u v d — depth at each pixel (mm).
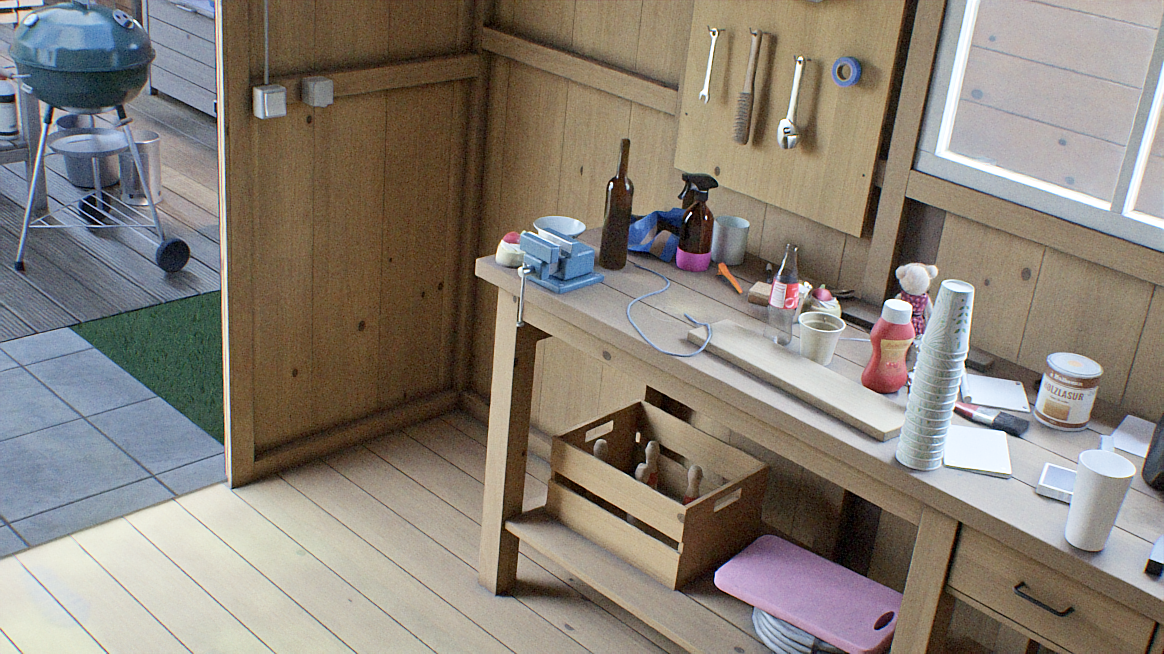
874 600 2961
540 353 3986
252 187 3463
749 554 3078
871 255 3029
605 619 3361
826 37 2954
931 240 2956
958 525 2367
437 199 3934
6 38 7761
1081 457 2179
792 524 3446
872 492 2490
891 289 3043
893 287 3046
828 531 3313
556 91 3672
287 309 3689
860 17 2882
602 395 3839
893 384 2622
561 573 3520
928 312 2743
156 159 5567
